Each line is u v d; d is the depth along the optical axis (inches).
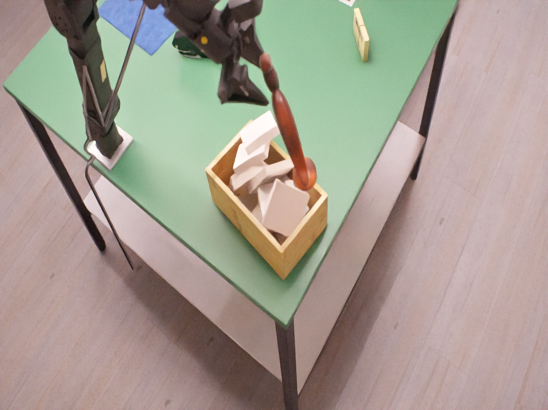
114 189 72.96
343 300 63.96
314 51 52.05
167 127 49.21
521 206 77.89
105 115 42.21
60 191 84.56
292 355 48.55
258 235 40.64
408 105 87.26
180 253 68.07
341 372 69.35
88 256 79.10
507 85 87.97
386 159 72.12
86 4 35.13
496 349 68.98
